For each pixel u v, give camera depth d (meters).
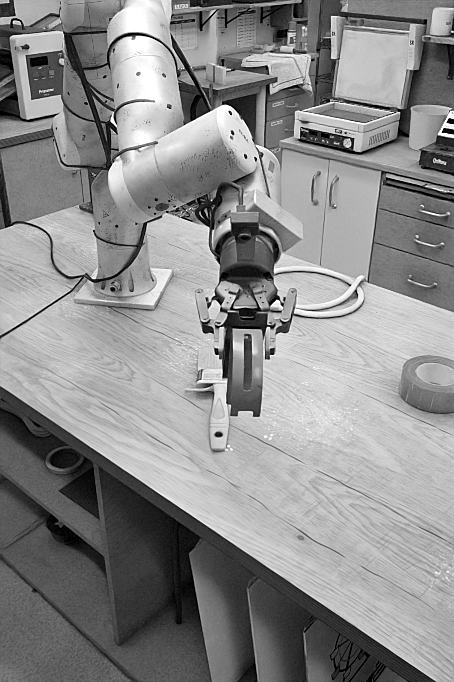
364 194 2.795
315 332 1.551
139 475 1.140
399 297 1.703
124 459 1.174
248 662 1.644
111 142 1.476
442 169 2.573
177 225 2.100
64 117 1.411
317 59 5.369
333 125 2.794
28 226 2.080
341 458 1.182
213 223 1.000
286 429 1.249
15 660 1.802
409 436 1.235
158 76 1.028
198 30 4.592
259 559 0.991
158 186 0.971
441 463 1.174
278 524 1.049
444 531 1.041
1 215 3.150
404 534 1.035
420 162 2.621
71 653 1.821
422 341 1.522
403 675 0.870
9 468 1.769
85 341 1.507
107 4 1.123
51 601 1.815
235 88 4.185
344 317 1.612
